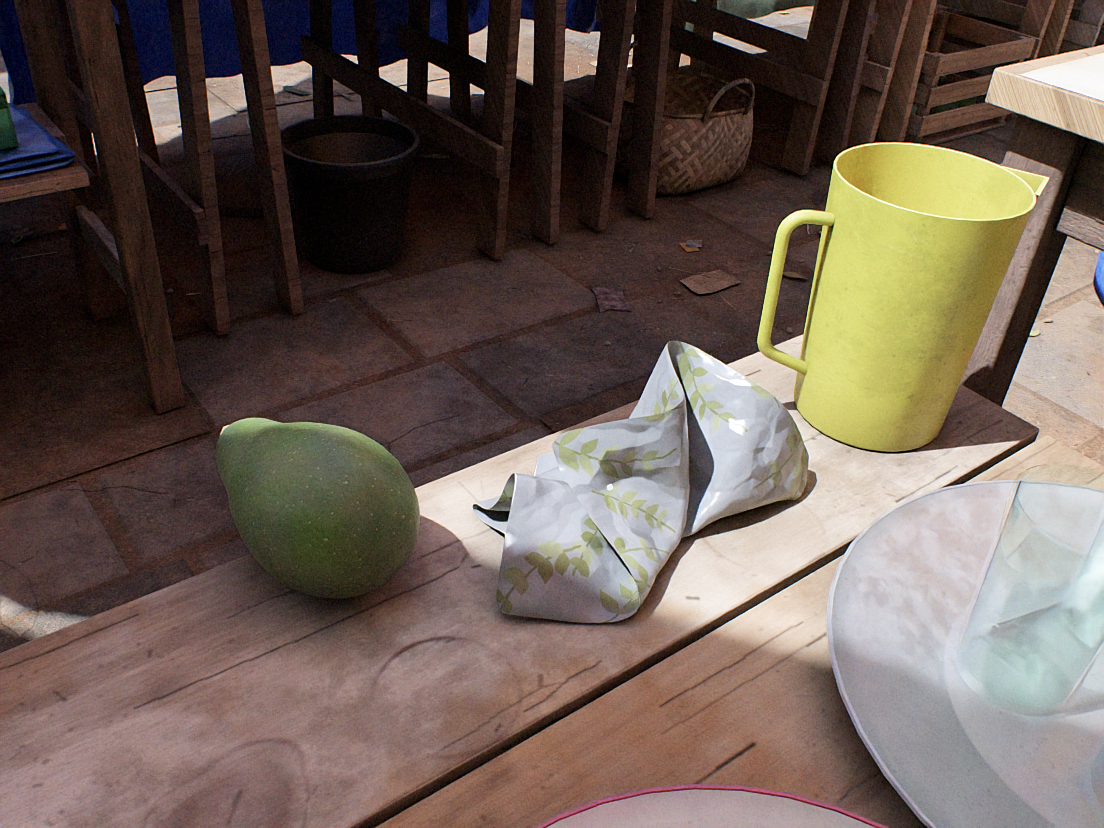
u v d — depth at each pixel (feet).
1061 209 2.224
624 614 1.650
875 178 2.079
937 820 1.308
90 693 1.474
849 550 1.722
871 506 1.939
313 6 7.749
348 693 1.504
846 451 2.081
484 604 1.669
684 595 1.714
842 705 1.540
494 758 1.429
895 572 1.722
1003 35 9.444
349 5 8.423
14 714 1.435
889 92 8.732
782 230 1.915
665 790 1.309
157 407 5.060
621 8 6.303
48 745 1.397
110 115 4.211
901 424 2.033
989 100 2.180
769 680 1.572
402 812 1.350
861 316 1.923
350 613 1.635
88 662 1.521
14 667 1.504
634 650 1.607
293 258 5.727
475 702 1.505
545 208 6.783
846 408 2.047
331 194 6.042
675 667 1.583
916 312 1.868
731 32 9.353
